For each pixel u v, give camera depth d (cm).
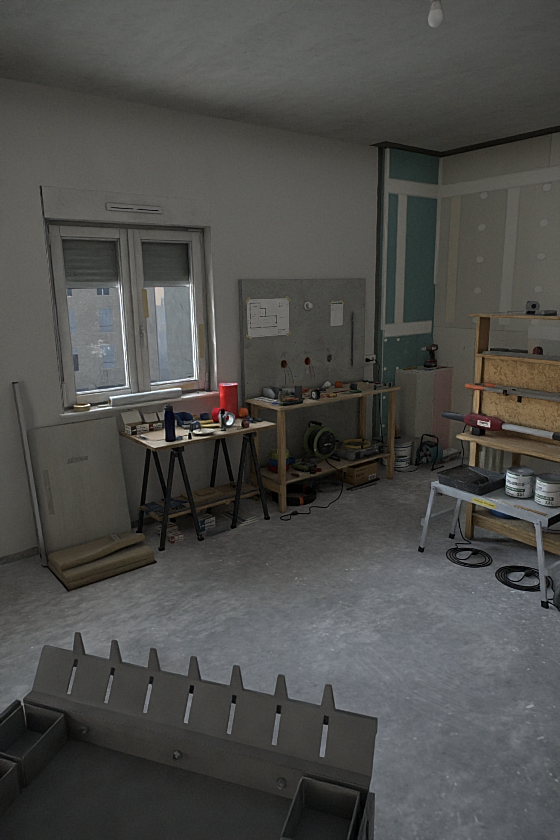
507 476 347.7
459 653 282.5
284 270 478.8
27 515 385.1
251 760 92.2
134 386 424.4
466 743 227.4
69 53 299.8
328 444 493.1
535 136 488.8
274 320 473.1
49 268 369.8
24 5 248.2
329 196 494.2
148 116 388.2
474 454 393.3
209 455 465.2
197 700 99.4
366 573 361.8
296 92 366.3
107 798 92.0
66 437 386.8
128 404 414.6
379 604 326.7
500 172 516.8
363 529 426.4
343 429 544.3
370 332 553.2
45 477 378.9
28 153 348.1
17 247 353.3
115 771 97.1
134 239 405.4
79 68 320.5
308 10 256.7
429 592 338.5
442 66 325.9
